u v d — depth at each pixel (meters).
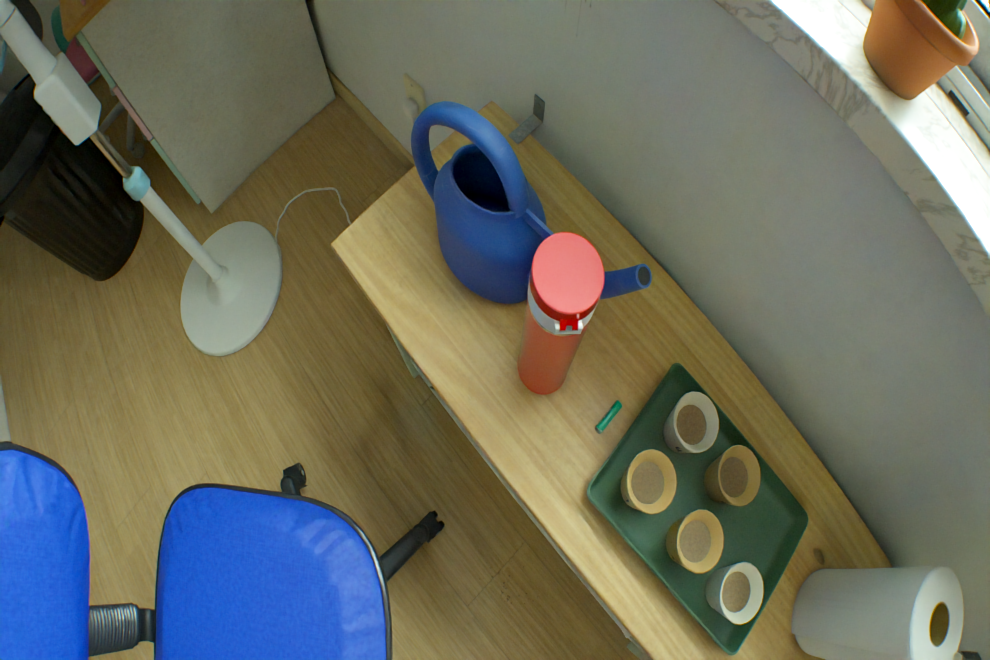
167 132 1.049
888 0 0.189
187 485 1.091
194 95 1.052
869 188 0.321
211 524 0.602
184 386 1.177
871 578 0.366
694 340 0.595
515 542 1.046
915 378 0.362
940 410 0.343
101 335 1.236
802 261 0.441
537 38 0.593
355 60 1.193
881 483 0.477
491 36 0.670
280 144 1.416
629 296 0.616
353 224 0.661
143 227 1.356
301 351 1.201
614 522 0.522
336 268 1.273
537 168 0.682
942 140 0.212
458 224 0.523
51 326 1.255
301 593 0.574
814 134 0.346
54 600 0.358
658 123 0.515
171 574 0.576
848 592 0.387
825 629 0.401
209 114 1.129
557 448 0.558
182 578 0.575
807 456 0.539
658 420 0.560
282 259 1.289
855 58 0.230
